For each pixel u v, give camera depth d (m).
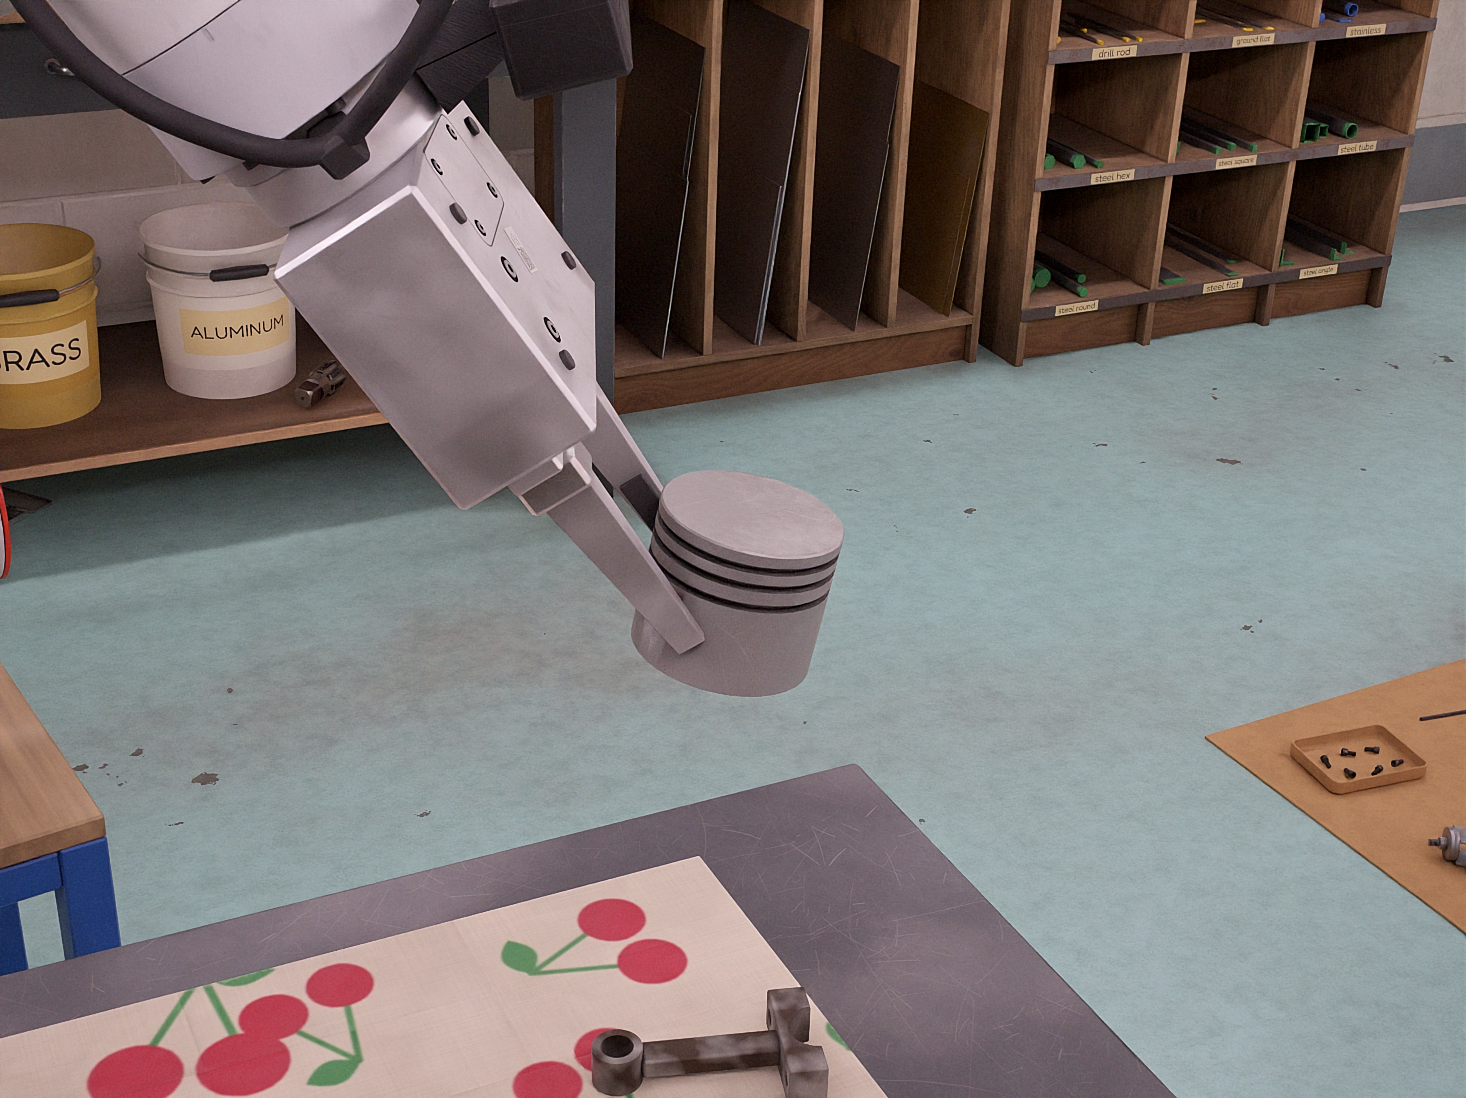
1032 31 3.647
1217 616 3.019
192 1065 0.856
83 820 1.168
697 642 0.608
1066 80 4.096
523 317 0.538
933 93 3.842
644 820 1.032
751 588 0.606
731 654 0.613
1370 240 4.248
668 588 0.597
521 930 0.946
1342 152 4.033
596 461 0.643
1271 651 2.929
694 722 2.701
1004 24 3.607
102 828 1.176
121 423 3.028
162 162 3.383
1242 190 4.128
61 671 2.762
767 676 0.621
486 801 2.518
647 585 0.594
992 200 3.865
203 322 3.057
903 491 3.374
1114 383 3.838
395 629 2.898
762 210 3.625
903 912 0.970
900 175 3.646
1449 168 4.871
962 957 0.941
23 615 2.897
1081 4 3.983
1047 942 2.304
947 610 3.007
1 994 0.894
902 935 0.955
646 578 0.592
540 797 2.531
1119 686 2.825
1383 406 3.783
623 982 0.915
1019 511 3.320
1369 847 2.488
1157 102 3.843
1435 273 4.493
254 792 2.518
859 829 1.031
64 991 0.897
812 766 2.615
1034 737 2.697
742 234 3.698
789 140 3.528
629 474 0.646
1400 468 3.529
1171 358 3.966
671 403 3.660
